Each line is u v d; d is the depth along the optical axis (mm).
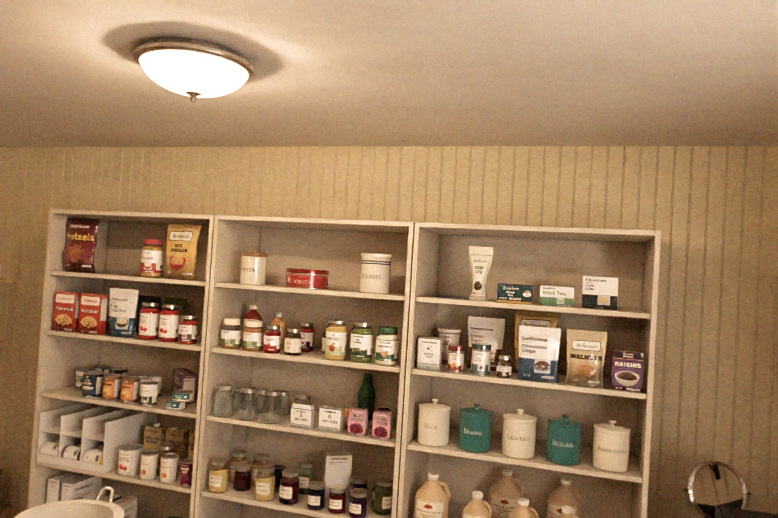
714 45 1531
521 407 2720
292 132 2799
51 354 3069
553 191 2744
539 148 2769
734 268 2526
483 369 2436
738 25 1410
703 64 1663
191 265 2859
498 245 2778
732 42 1507
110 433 2928
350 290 2835
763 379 2480
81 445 2938
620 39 1530
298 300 3046
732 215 2536
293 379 3037
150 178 3354
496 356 2592
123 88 2246
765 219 2501
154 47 1687
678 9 1349
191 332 2831
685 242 2582
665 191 2612
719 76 1746
